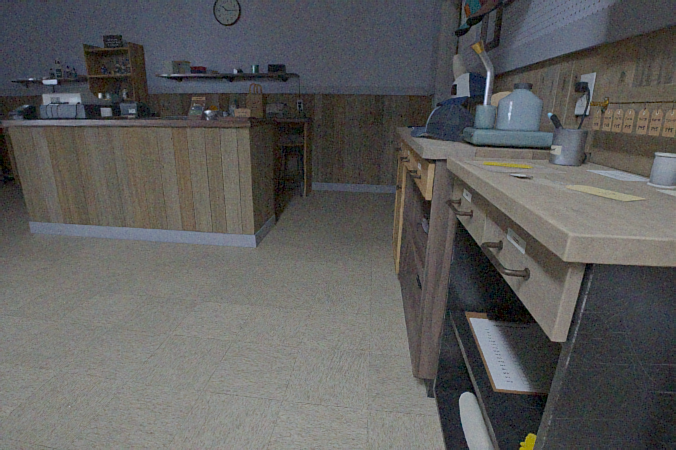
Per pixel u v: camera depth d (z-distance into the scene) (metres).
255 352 1.491
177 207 2.611
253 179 2.519
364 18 3.899
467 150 0.979
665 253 0.340
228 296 1.936
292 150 4.439
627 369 0.396
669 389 0.398
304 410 1.202
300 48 4.070
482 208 0.696
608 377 0.402
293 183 4.547
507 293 1.019
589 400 0.414
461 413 0.988
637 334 0.382
